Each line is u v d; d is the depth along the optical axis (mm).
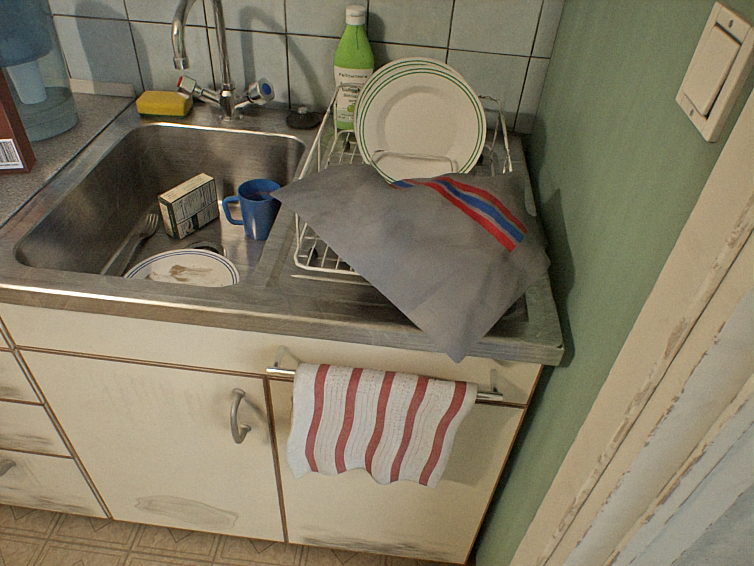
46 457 1075
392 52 1038
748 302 375
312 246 789
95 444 1022
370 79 844
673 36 518
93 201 943
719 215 391
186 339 799
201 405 904
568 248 784
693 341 430
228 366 830
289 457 839
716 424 457
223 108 1074
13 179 891
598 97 721
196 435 966
